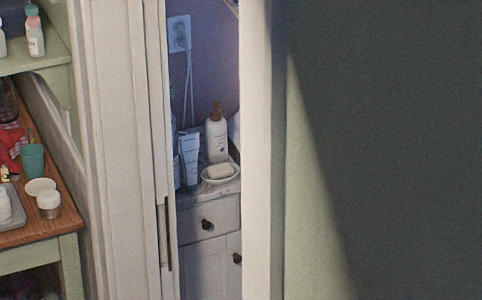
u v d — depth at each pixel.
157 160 2.725
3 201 2.922
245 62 1.567
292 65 1.454
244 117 1.619
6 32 2.803
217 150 3.153
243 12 1.526
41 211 2.974
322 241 1.496
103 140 2.635
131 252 2.843
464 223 1.129
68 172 3.165
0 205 2.922
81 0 2.438
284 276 1.669
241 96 1.610
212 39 3.249
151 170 2.719
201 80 3.308
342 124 1.350
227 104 3.390
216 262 3.247
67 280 3.091
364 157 1.314
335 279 1.484
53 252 3.030
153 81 2.603
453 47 1.071
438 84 1.114
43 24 2.884
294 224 1.580
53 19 2.864
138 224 2.805
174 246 2.896
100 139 2.640
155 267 2.884
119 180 2.712
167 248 2.882
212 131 3.120
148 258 2.859
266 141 1.544
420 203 1.208
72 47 2.613
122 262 2.849
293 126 1.499
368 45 1.238
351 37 1.273
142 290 2.924
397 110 1.209
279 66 1.470
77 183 3.073
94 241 2.917
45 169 3.174
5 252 2.969
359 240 1.382
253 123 1.598
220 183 3.093
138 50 2.530
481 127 1.057
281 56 1.463
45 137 3.395
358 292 1.422
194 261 3.212
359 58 1.266
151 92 2.617
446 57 1.088
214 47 3.266
